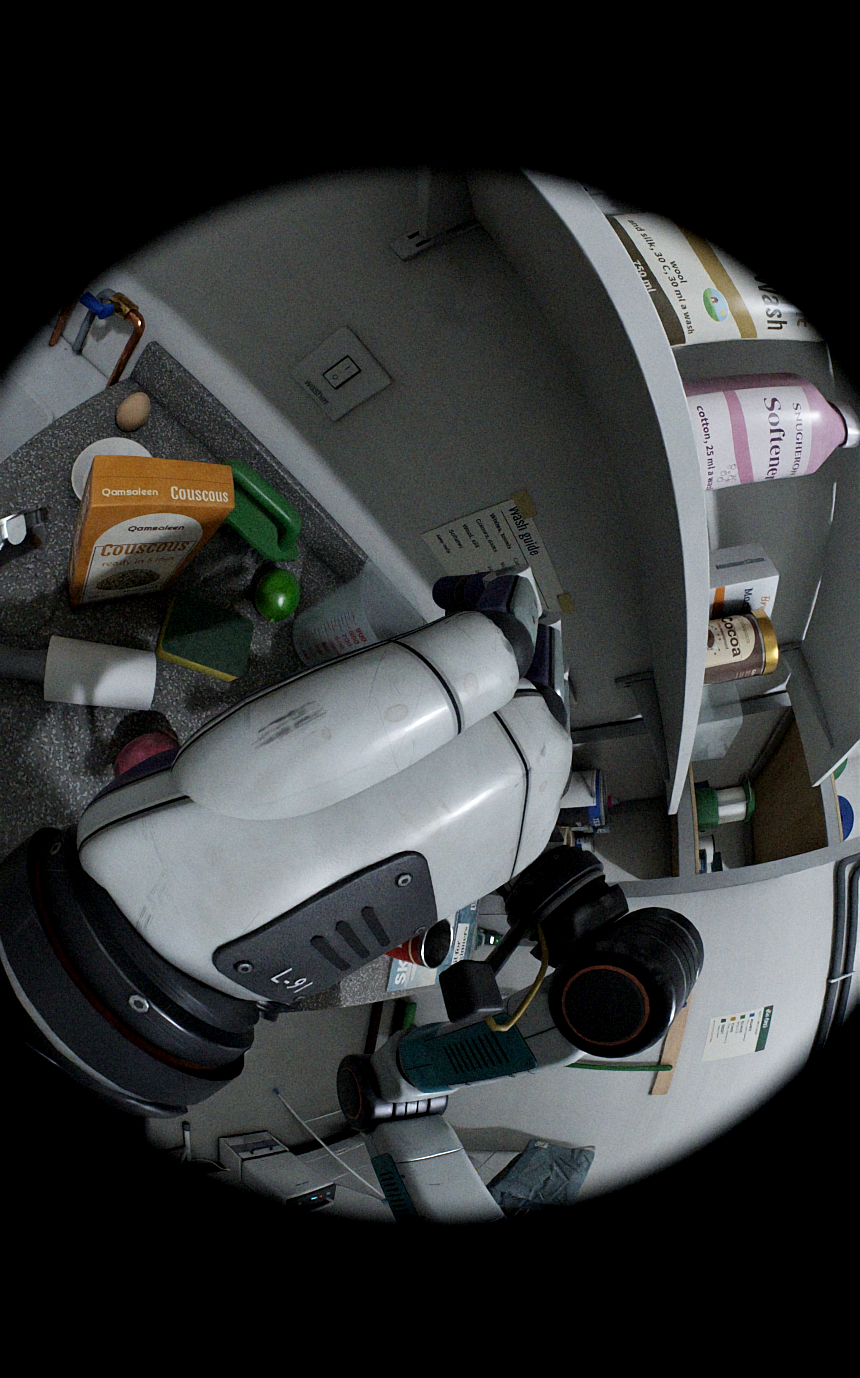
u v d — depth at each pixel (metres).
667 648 0.323
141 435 0.257
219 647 0.319
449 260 0.158
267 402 0.304
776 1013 0.472
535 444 0.325
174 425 0.294
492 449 0.341
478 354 0.247
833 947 0.452
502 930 1.358
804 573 0.325
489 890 0.080
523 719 0.065
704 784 0.777
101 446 0.206
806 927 0.597
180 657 0.289
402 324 0.225
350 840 0.051
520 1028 0.139
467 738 0.060
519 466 0.353
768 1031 0.442
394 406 0.310
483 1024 0.157
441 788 0.057
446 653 0.056
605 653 0.604
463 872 0.066
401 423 0.328
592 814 0.790
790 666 0.436
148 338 0.191
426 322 0.222
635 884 0.585
